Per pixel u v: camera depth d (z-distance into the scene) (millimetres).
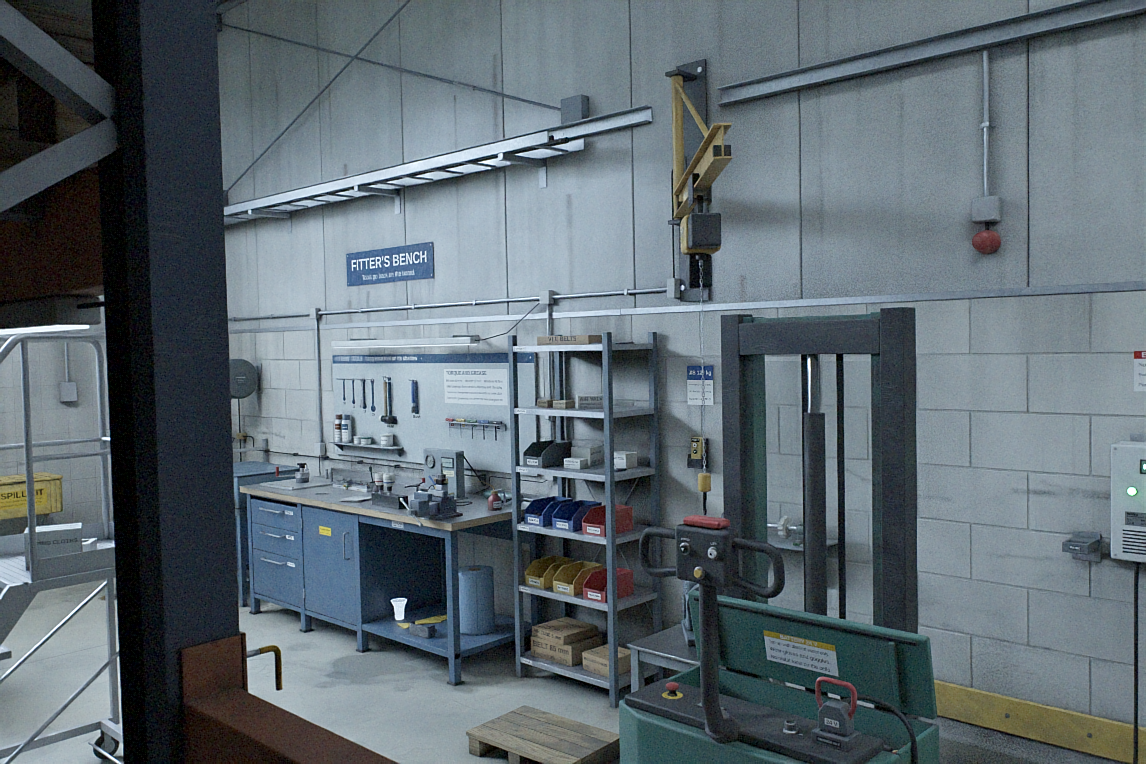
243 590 6910
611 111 5218
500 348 5916
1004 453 3881
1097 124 3595
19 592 3561
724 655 3096
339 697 5079
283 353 7676
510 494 5760
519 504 5286
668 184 4977
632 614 5279
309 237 7338
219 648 815
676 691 2870
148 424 779
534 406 5363
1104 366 3616
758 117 4592
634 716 2788
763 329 2985
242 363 7774
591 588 5026
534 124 5626
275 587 6503
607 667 4943
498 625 5720
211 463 811
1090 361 3648
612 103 5211
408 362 6523
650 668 5069
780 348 2947
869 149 4216
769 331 2971
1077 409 3687
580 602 4971
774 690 2999
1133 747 3589
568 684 5196
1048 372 3752
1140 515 3419
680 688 2894
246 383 7801
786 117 4489
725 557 2451
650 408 5020
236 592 829
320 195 6829
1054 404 3743
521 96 5689
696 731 2647
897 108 4120
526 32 5637
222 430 818
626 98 5142
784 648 2922
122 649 828
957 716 4042
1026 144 3772
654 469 5051
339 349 7127
